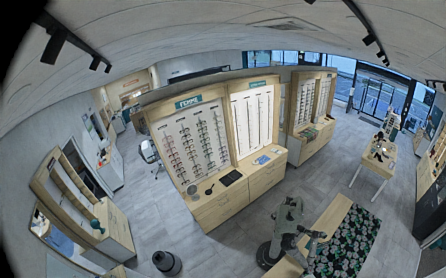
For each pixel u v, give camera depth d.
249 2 0.581
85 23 0.173
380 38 0.776
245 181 2.390
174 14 0.578
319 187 3.175
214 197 2.071
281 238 1.285
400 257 1.623
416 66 1.125
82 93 2.513
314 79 2.978
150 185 3.417
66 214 0.901
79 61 0.501
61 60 0.269
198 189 2.185
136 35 0.708
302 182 3.321
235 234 2.479
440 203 1.245
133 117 5.575
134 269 1.819
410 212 2.261
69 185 1.302
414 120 5.008
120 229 1.952
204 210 2.067
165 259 1.739
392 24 0.378
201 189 2.184
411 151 4.069
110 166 2.888
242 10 0.733
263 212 2.802
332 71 3.321
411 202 2.451
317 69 2.923
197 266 2.027
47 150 0.880
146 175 3.711
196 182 2.246
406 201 2.511
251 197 2.768
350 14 0.519
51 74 0.288
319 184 3.241
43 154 0.772
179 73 5.594
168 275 1.811
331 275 1.141
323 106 3.903
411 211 2.271
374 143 2.879
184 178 2.057
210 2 0.521
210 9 0.639
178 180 2.000
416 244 1.662
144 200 3.046
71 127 1.764
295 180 3.380
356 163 3.706
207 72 3.302
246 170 2.458
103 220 1.659
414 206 2.343
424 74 1.343
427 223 1.505
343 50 3.025
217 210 2.272
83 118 2.466
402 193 2.714
